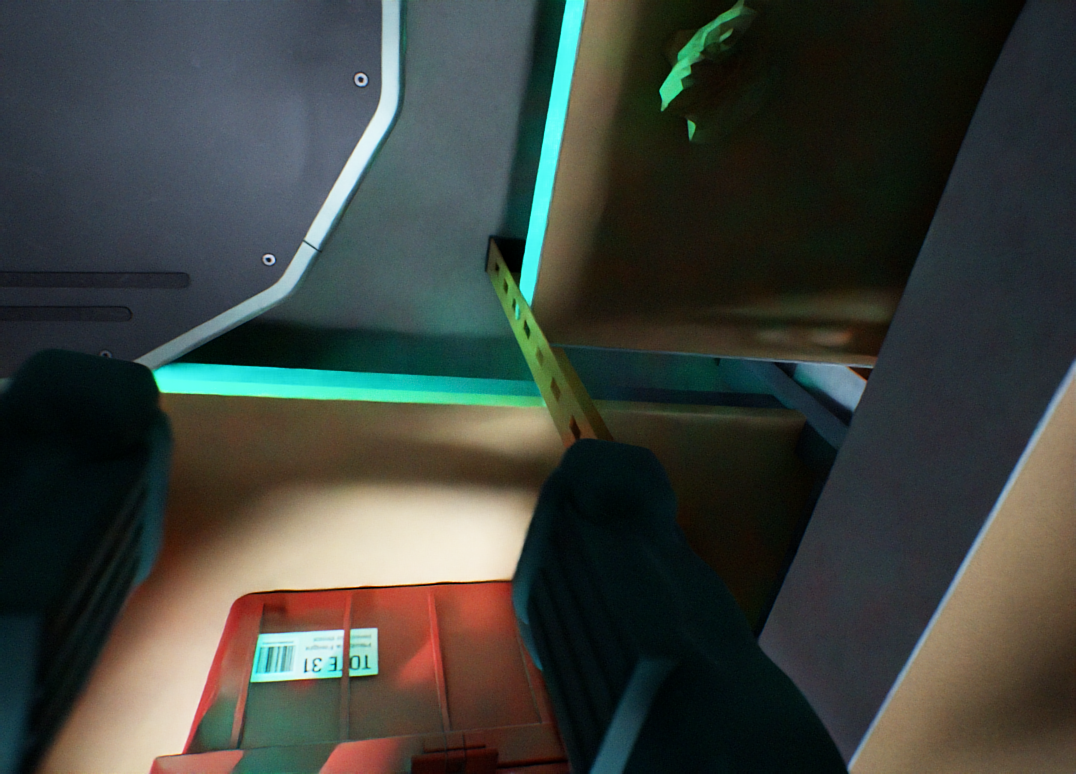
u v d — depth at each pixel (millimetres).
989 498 143
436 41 622
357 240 688
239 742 475
